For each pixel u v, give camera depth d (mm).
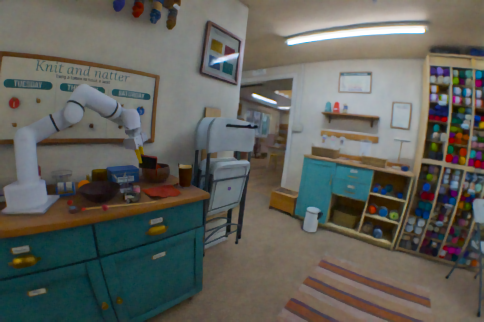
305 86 2712
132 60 914
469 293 832
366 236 1849
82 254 512
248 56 2748
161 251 787
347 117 2341
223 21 1328
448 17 860
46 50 570
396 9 1053
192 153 1370
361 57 2100
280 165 6910
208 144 1122
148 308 753
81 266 508
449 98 1281
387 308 935
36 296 374
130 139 716
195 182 1273
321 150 2219
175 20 952
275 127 9770
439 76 1298
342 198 2423
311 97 2665
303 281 1294
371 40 1638
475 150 1237
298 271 1415
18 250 342
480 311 606
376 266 1429
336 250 1730
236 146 1361
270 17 1624
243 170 1395
